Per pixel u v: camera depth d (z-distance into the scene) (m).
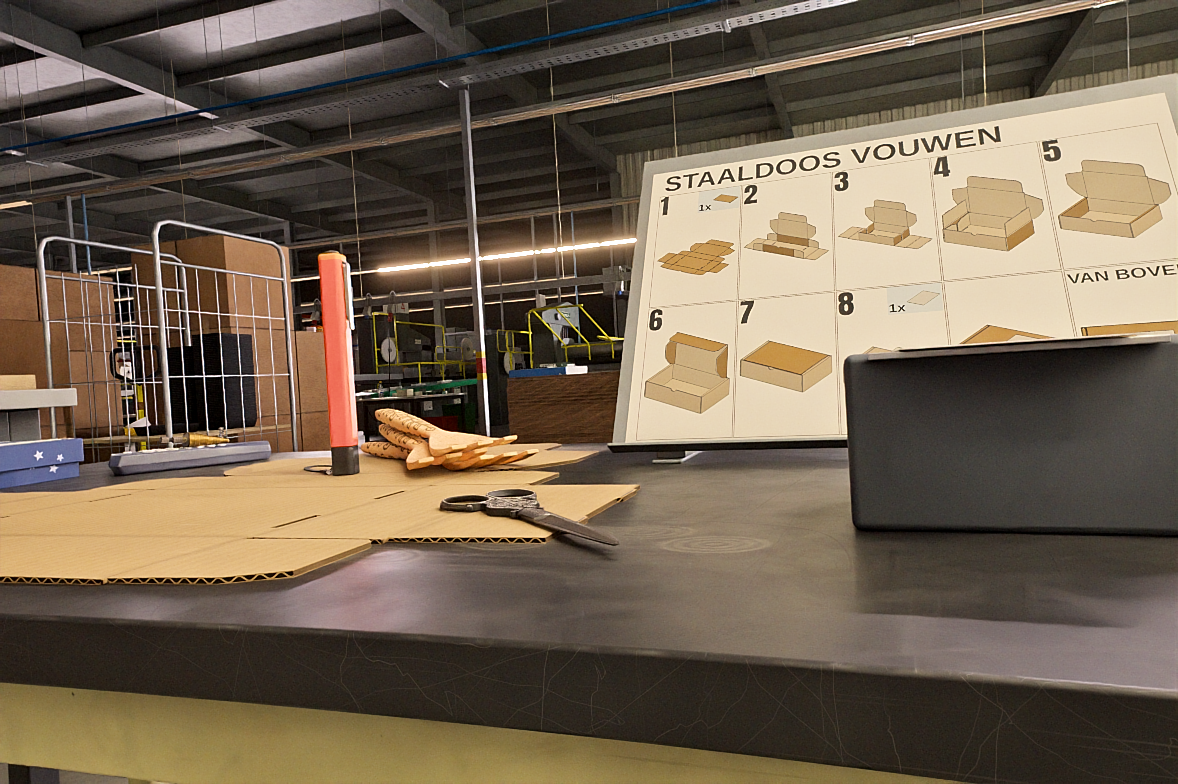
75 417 5.900
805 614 0.219
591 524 0.371
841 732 0.182
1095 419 0.293
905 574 0.255
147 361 5.202
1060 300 0.570
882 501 0.318
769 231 0.685
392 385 15.016
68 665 0.267
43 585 0.317
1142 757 0.163
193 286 5.043
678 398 0.633
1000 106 0.670
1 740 0.322
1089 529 0.295
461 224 14.719
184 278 4.345
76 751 0.309
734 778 0.222
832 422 0.580
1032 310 0.573
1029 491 0.301
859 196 0.671
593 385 5.307
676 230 0.720
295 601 0.266
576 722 0.205
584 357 9.730
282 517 0.432
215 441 0.851
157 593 0.290
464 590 0.266
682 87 8.357
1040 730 0.169
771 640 0.200
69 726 0.310
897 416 0.315
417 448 0.662
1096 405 0.292
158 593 0.290
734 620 0.217
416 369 15.288
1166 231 0.569
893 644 0.193
